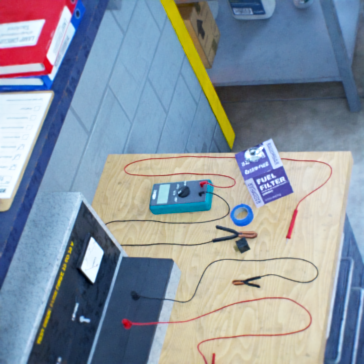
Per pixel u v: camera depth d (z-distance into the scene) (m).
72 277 2.116
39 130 1.883
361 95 3.679
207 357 2.186
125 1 2.817
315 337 2.121
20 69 1.941
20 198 1.788
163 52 3.094
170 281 2.291
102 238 2.255
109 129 2.718
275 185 2.346
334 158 2.411
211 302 2.274
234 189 2.463
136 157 2.658
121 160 2.672
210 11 3.726
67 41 2.011
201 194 2.428
